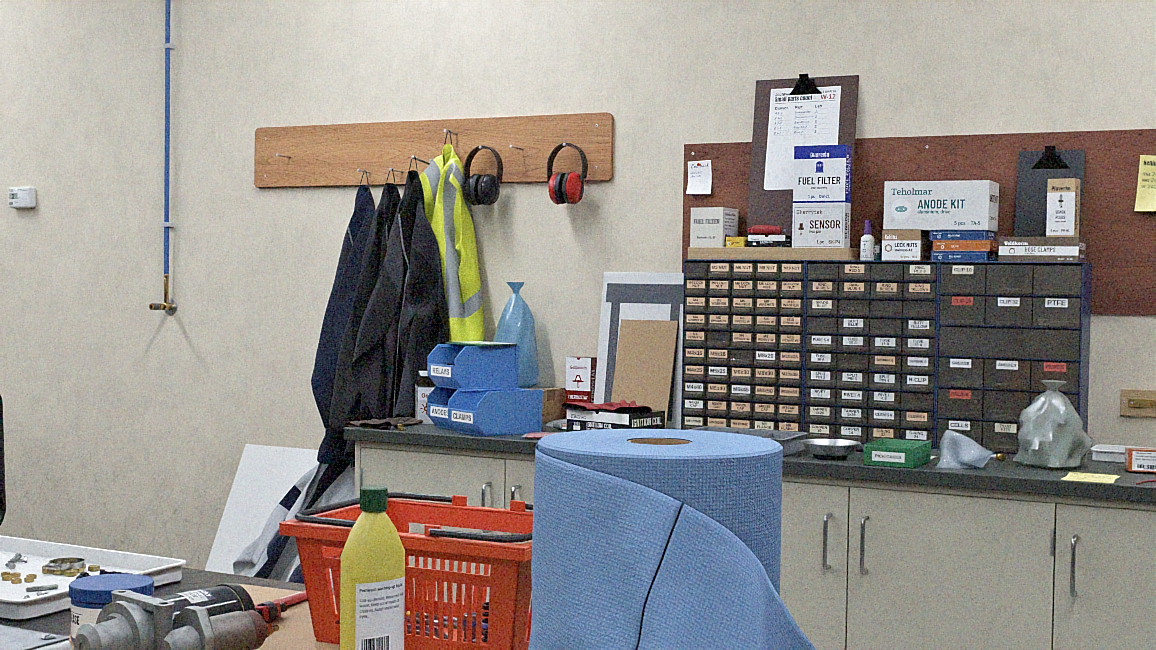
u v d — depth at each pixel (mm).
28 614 1951
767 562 1469
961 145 3983
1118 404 3818
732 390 4145
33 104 5621
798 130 4179
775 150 4204
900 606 3500
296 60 5033
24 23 5634
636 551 1390
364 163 4889
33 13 5610
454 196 4646
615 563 1402
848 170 4017
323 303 5002
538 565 1491
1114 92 3806
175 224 5302
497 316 4683
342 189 4955
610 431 1630
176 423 5320
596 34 4498
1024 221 3869
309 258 5025
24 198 5607
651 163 4422
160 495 5364
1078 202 3747
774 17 4231
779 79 4224
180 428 5312
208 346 5243
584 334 4540
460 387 4164
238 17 5147
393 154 4834
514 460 3985
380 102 4875
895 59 4070
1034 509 3351
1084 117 3842
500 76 4659
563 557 1432
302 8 5016
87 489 5533
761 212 4203
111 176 5442
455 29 4733
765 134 4225
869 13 4102
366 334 4558
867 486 3531
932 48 4022
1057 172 3853
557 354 4585
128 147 5400
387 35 4856
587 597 1407
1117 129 3805
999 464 3568
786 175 4180
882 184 4086
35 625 1924
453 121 4723
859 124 4122
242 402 5176
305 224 5030
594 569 1412
